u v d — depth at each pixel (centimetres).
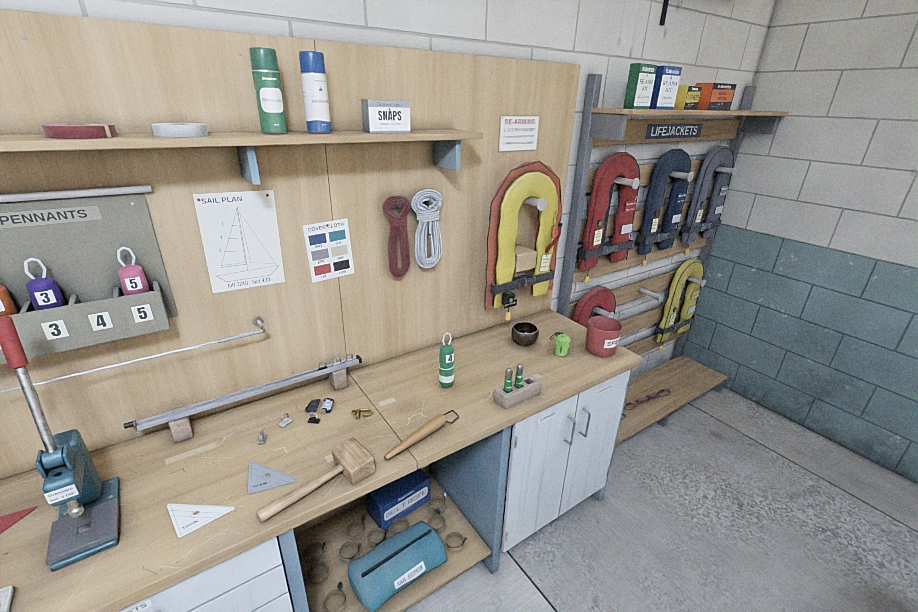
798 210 259.4
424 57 144.6
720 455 257.5
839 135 237.0
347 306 162.1
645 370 322.7
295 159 133.7
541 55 172.5
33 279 106.0
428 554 172.7
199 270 130.0
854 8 221.8
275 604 121.9
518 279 190.5
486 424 147.3
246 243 134.5
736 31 236.7
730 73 247.5
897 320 234.2
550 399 160.6
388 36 138.0
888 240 230.2
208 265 130.8
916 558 202.3
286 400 155.8
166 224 121.3
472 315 199.9
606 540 205.5
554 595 182.1
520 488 173.5
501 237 177.5
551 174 182.9
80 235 111.2
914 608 182.1
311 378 164.6
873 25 217.6
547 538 205.5
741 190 282.0
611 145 214.0
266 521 111.8
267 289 143.3
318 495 119.5
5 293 103.7
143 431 137.7
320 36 127.6
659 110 184.8
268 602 120.8
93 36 100.4
